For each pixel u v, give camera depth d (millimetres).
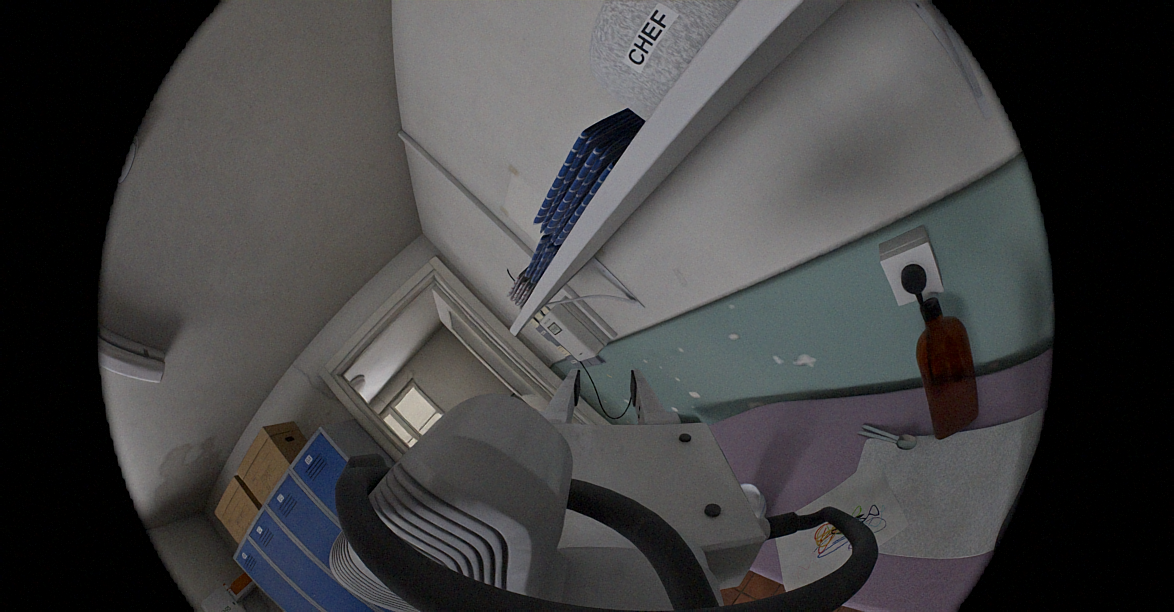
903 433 290
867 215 276
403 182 1226
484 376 4136
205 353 619
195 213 353
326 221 957
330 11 311
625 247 694
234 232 546
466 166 867
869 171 237
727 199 433
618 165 215
